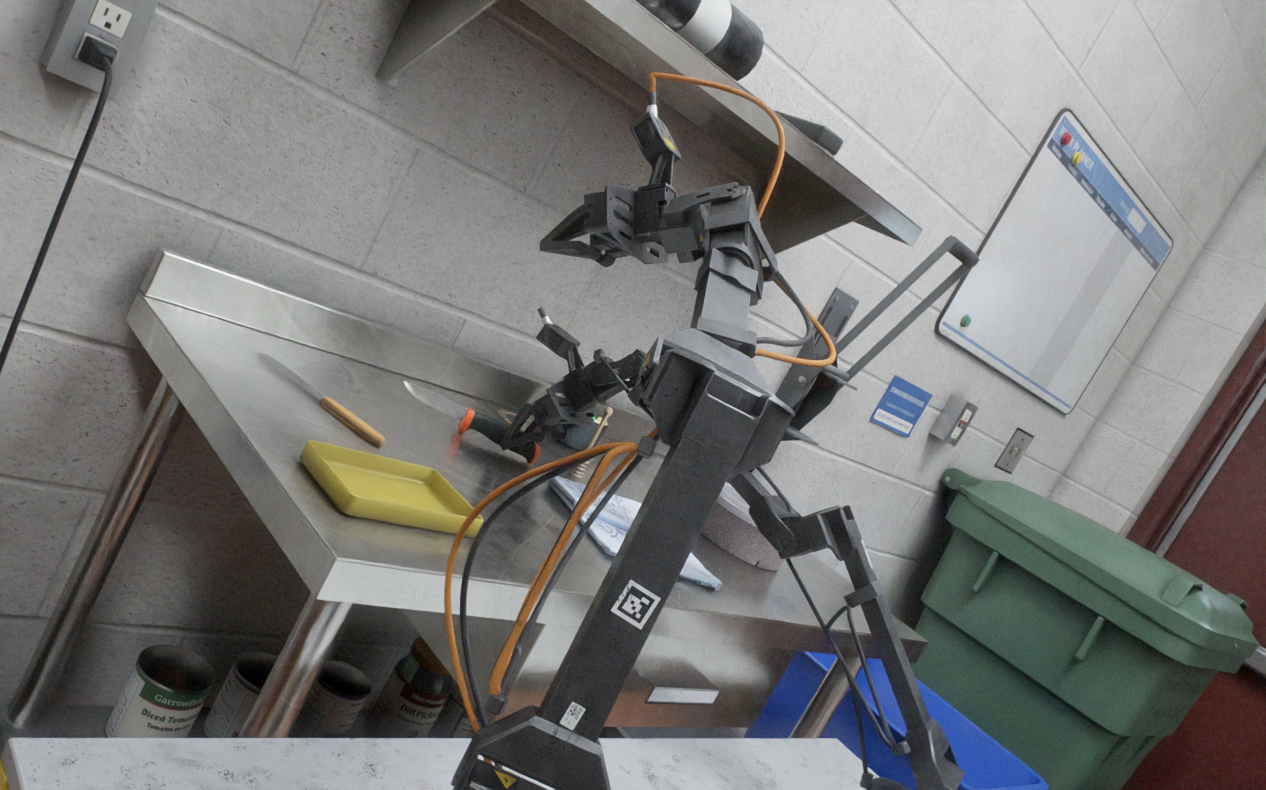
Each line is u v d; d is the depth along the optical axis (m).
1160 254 2.924
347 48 1.286
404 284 1.487
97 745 0.727
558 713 0.669
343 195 1.370
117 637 1.462
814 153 1.497
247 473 0.962
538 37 1.440
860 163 1.974
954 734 2.389
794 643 1.358
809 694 2.228
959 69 2.028
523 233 1.573
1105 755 2.408
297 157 1.310
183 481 1.415
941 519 2.855
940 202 2.188
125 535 1.289
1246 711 2.945
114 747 0.733
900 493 2.648
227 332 1.262
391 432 1.218
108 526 1.268
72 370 1.259
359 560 0.850
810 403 2.183
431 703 1.650
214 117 1.228
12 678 1.393
